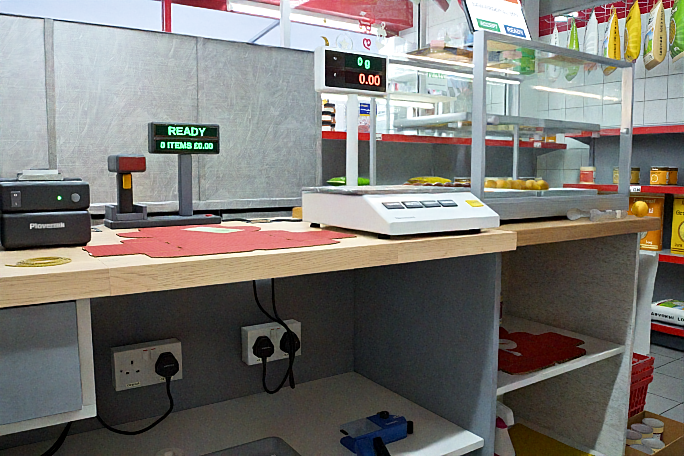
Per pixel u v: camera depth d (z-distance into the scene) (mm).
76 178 993
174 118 2314
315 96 2674
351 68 1315
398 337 1498
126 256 832
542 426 1952
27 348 696
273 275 868
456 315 1308
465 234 1134
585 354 1598
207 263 807
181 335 1383
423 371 1418
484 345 1238
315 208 1227
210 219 1333
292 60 2594
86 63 2107
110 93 2165
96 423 1285
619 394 1700
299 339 1417
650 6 3474
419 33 3661
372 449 1141
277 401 1461
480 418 1259
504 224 1351
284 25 3100
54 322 712
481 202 1203
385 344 1548
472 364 1272
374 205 1051
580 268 1797
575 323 1823
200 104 2355
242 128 2486
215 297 1425
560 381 1882
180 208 1348
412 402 1456
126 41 2180
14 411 693
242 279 840
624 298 1674
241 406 1427
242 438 1254
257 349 1328
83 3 4742
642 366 2075
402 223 1023
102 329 1276
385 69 1370
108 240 1023
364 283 1618
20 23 1969
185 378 1398
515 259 2020
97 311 1267
